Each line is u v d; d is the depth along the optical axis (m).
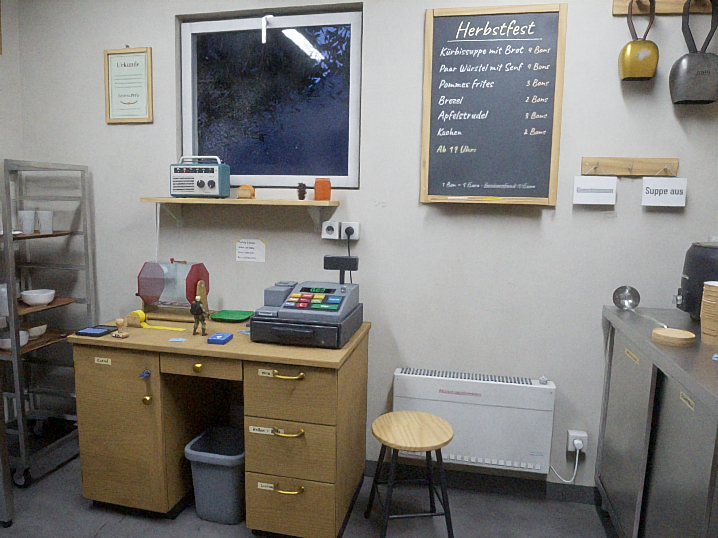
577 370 2.179
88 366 2.001
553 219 2.126
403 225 2.263
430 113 2.167
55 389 2.784
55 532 1.962
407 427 1.941
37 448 2.615
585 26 2.008
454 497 2.280
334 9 2.278
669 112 1.982
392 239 2.281
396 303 2.313
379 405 2.390
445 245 2.234
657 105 1.988
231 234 2.443
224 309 2.500
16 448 2.605
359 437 2.242
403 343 2.329
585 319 2.147
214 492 2.037
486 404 2.175
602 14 1.990
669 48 1.954
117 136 2.510
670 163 1.990
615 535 2.018
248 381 1.857
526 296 2.187
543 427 2.136
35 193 2.655
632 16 1.968
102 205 2.576
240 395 2.494
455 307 2.258
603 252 2.099
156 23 2.394
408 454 2.278
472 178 2.163
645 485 1.675
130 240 2.565
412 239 2.262
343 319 1.944
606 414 2.117
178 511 2.101
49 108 2.575
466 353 2.273
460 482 2.346
